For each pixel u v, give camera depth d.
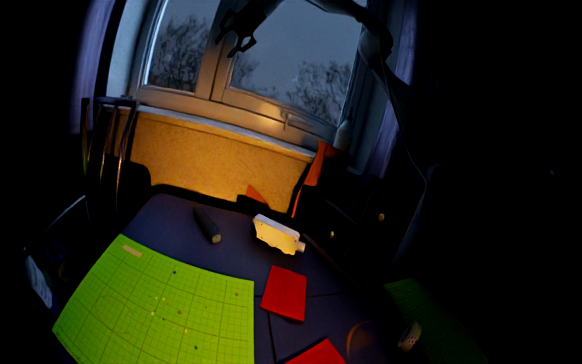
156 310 0.139
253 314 0.206
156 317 0.132
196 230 0.312
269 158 0.543
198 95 0.539
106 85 0.282
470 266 0.484
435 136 0.723
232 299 0.214
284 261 0.336
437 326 0.211
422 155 0.394
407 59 0.407
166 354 0.103
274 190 0.585
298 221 0.585
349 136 0.588
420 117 0.329
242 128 0.598
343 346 0.190
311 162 0.545
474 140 0.397
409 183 0.573
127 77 0.388
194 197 0.521
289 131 0.677
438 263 0.878
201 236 0.305
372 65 0.372
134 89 0.434
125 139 0.285
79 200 0.149
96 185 0.357
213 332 0.158
